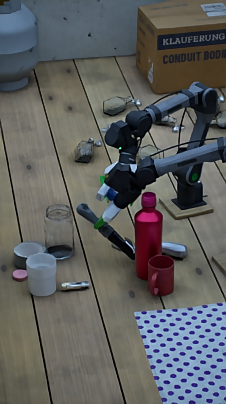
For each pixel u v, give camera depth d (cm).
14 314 328.1
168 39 459.3
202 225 372.7
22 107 460.2
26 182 401.4
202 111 365.9
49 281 334.5
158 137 433.3
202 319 324.3
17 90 476.0
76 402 291.9
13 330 321.0
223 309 328.7
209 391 295.1
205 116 368.5
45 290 335.4
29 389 297.1
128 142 350.8
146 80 484.1
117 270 348.5
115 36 505.1
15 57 464.0
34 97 469.2
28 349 312.8
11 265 352.1
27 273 335.3
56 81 484.3
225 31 463.6
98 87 477.9
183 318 324.9
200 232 368.6
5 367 305.7
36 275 332.4
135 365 305.5
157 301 333.0
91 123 445.4
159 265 339.6
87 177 404.3
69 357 309.1
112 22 501.6
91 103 463.0
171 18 468.1
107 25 501.9
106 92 473.0
